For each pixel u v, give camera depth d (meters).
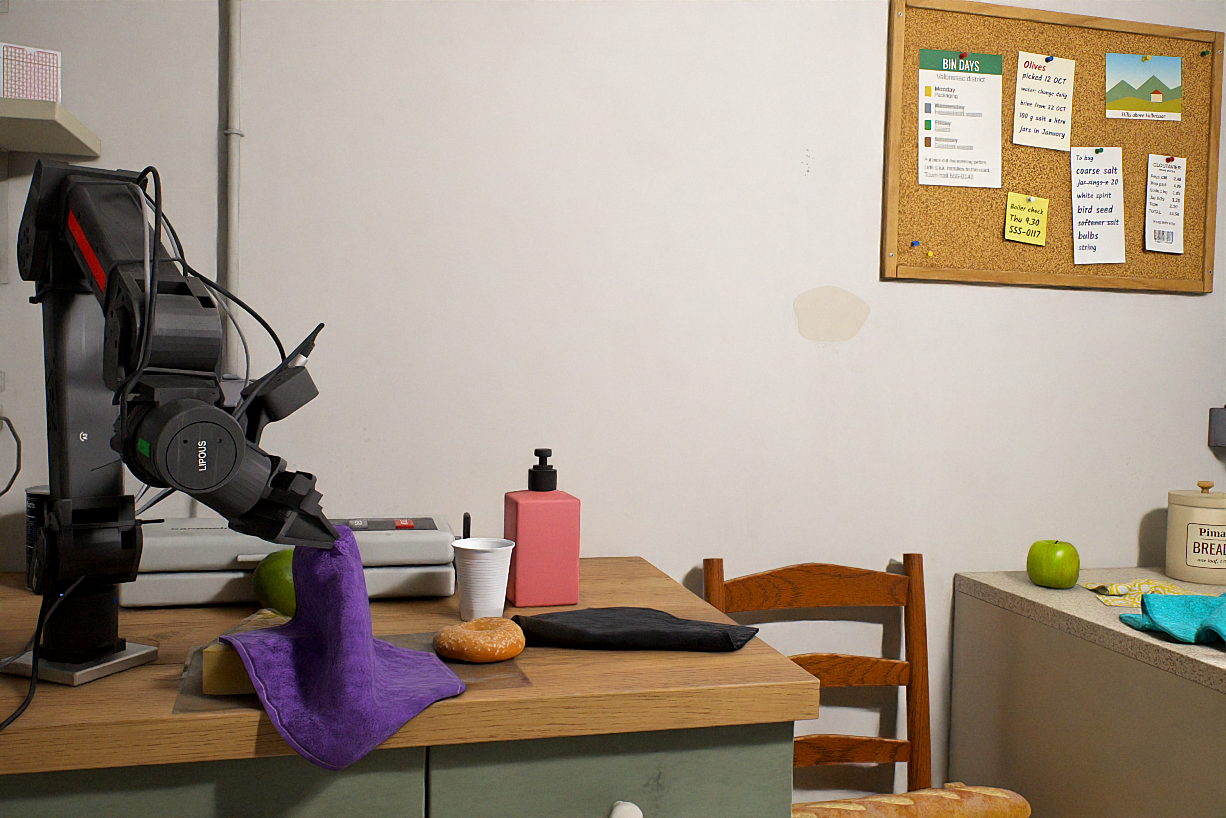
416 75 1.441
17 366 1.334
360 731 0.815
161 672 0.932
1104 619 1.384
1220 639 1.293
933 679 1.685
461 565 1.129
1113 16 1.713
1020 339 1.696
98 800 0.828
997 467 1.696
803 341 1.602
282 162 1.402
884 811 1.345
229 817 0.853
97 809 0.828
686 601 1.258
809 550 1.620
